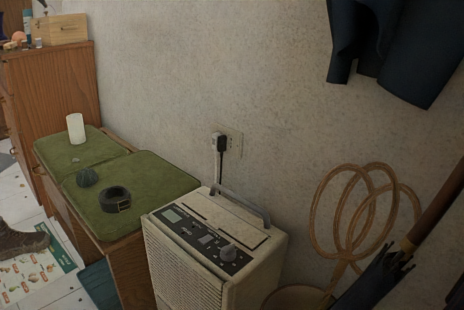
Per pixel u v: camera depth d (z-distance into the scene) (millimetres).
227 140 809
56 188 912
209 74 793
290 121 656
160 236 641
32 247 1120
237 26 674
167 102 974
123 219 732
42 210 1407
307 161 655
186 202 738
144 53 988
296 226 737
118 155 1063
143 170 969
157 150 1118
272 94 668
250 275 565
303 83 602
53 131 1248
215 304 566
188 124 928
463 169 281
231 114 781
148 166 992
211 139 856
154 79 990
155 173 953
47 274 1037
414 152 475
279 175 727
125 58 1094
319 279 731
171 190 867
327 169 624
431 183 465
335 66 439
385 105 491
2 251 1038
